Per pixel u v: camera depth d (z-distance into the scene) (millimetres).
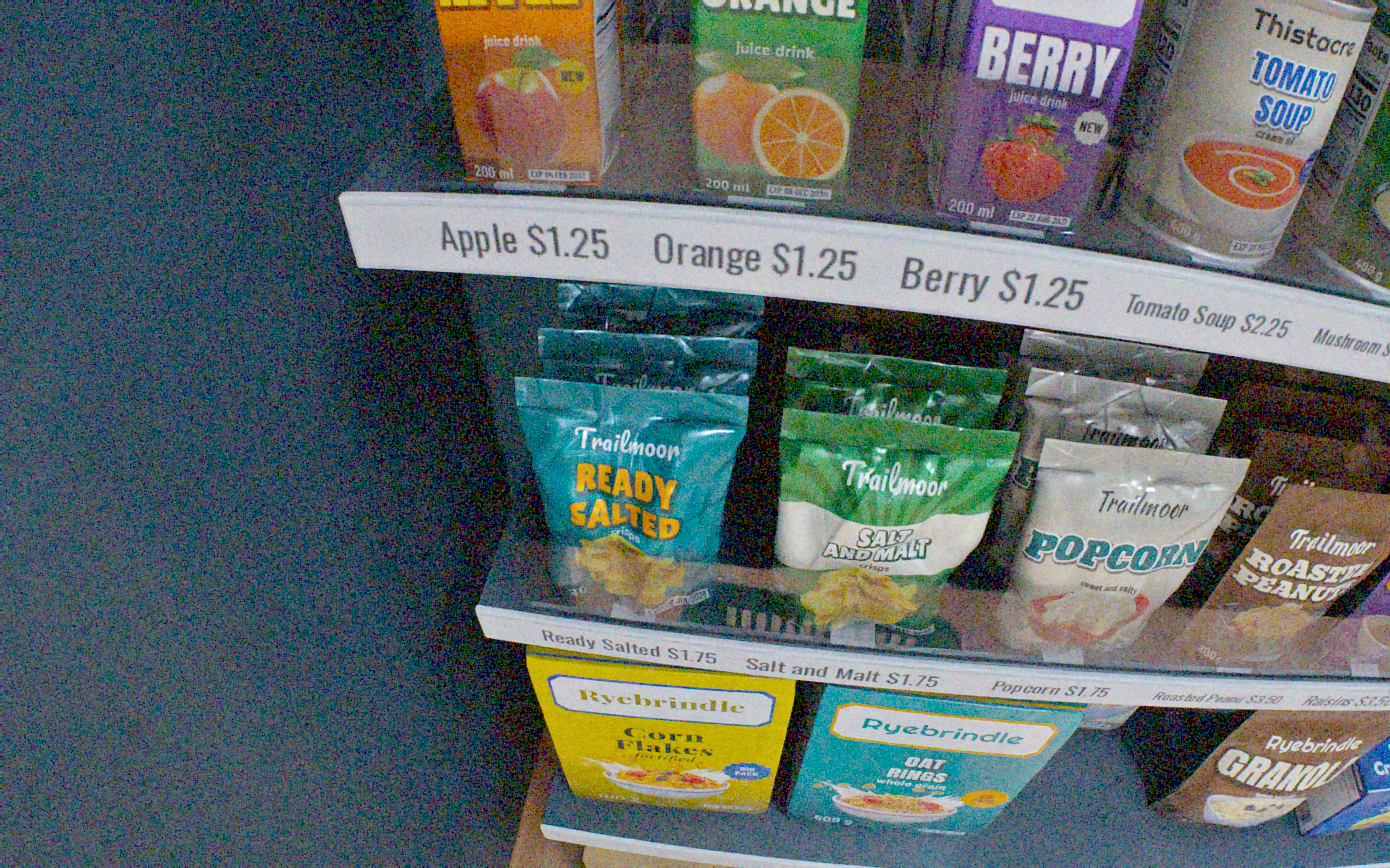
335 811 594
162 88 338
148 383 366
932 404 446
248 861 469
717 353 460
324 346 538
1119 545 420
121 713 354
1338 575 407
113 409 342
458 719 877
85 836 321
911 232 284
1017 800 761
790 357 451
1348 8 201
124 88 313
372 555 644
